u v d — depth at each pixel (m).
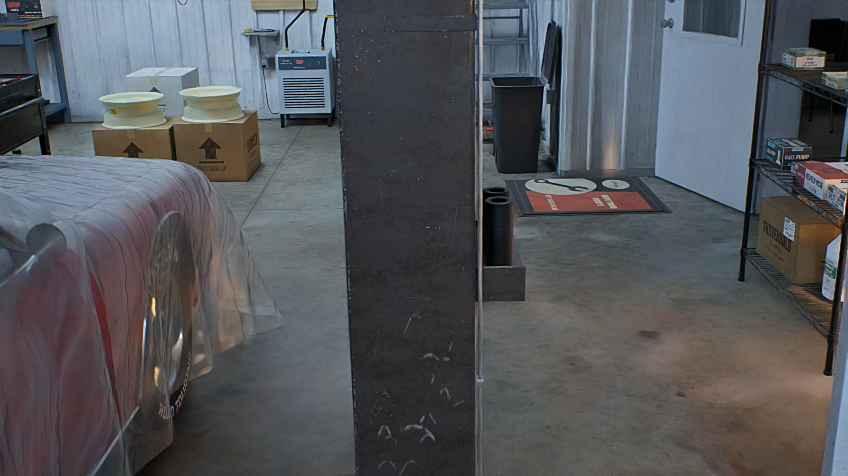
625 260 4.586
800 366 3.459
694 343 3.662
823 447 2.925
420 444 2.119
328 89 7.764
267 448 2.971
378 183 1.925
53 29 7.940
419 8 1.815
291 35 8.052
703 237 4.904
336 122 8.054
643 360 3.526
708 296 4.123
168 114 6.529
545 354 3.589
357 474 2.144
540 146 7.025
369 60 1.845
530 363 3.517
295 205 5.617
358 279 1.992
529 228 5.104
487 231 2.031
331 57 7.938
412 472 2.142
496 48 8.102
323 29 7.765
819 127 7.468
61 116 8.250
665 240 4.868
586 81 5.949
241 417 3.164
